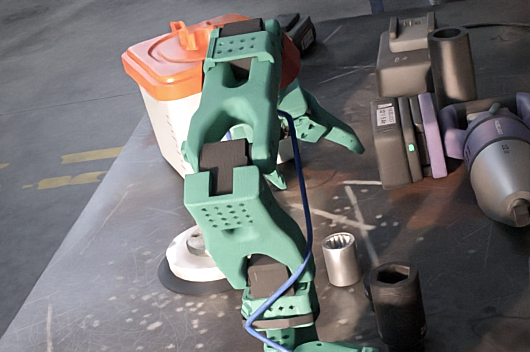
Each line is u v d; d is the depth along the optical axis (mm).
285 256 673
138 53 1213
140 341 918
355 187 1109
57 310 1003
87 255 1101
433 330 833
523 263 894
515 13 1539
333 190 1115
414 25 1390
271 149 627
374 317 871
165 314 952
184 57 1154
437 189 1062
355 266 923
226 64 706
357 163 1165
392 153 1055
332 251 911
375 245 984
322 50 1569
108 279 1040
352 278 924
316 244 1012
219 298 958
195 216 621
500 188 911
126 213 1179
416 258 945
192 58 1144
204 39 1180
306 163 1196
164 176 1253
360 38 1584
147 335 925
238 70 712
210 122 659
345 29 1644
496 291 863
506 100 1103
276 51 707
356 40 1579
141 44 1247
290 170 1188
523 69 1319
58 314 995
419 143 1070
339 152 1204
